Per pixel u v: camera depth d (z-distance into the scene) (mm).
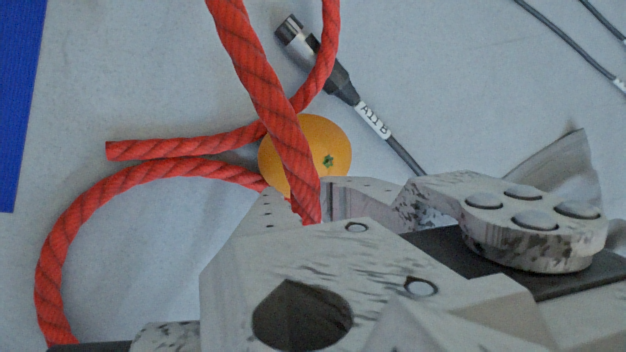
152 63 193
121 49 187
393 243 60
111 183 179
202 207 208
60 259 175
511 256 58
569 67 328
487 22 286
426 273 51
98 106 184
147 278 198
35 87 174
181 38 198
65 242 174
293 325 53
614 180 365
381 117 252
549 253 55
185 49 199
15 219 174
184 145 192
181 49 198
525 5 297
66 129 180
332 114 237
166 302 203
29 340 179
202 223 208
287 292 52
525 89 308
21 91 171
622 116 364
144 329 60
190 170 194
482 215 61
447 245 67
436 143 273
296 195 117
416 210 82
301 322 52
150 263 198
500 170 301
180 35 198
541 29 311
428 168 271
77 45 180
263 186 210
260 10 214
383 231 65
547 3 312
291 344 54
